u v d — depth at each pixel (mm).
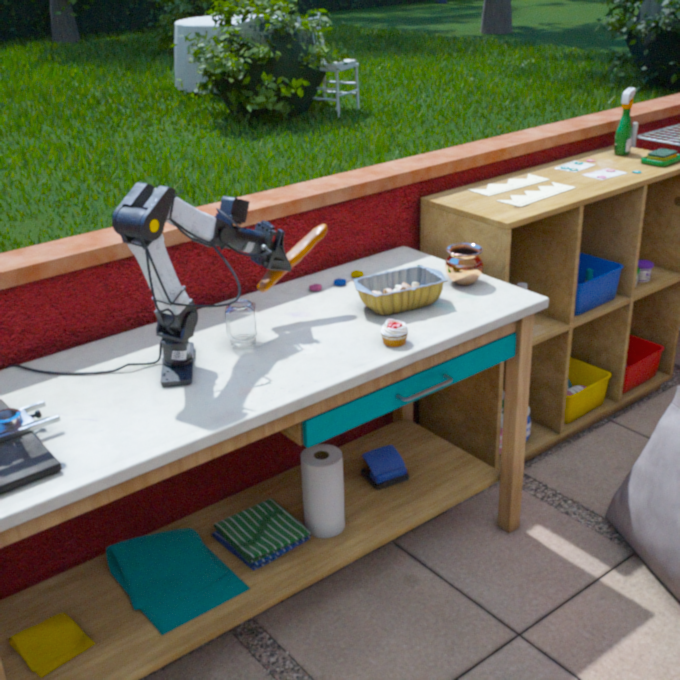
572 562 2507
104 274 2161
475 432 2845
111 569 2259
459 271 2378
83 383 1975
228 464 2613
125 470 1659
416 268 2364
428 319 2228
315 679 2150
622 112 3076
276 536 2323
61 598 2182
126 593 2190
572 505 2752
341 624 2316
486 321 2204
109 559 2267
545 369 2966
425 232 2754
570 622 2295
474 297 2347
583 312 2893
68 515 1661
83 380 1989
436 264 2583
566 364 2885
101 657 1999
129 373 2012
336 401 2013
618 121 3246
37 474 1618
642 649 2203
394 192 2677
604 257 3039
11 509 1549
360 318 2248
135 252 1854
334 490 2307
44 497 1579
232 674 2175
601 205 2986
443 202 2670
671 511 2312
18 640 2019
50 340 2128
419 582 2453
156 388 1942
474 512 2734
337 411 2020
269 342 2137
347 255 2640
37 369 2047
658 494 2366
